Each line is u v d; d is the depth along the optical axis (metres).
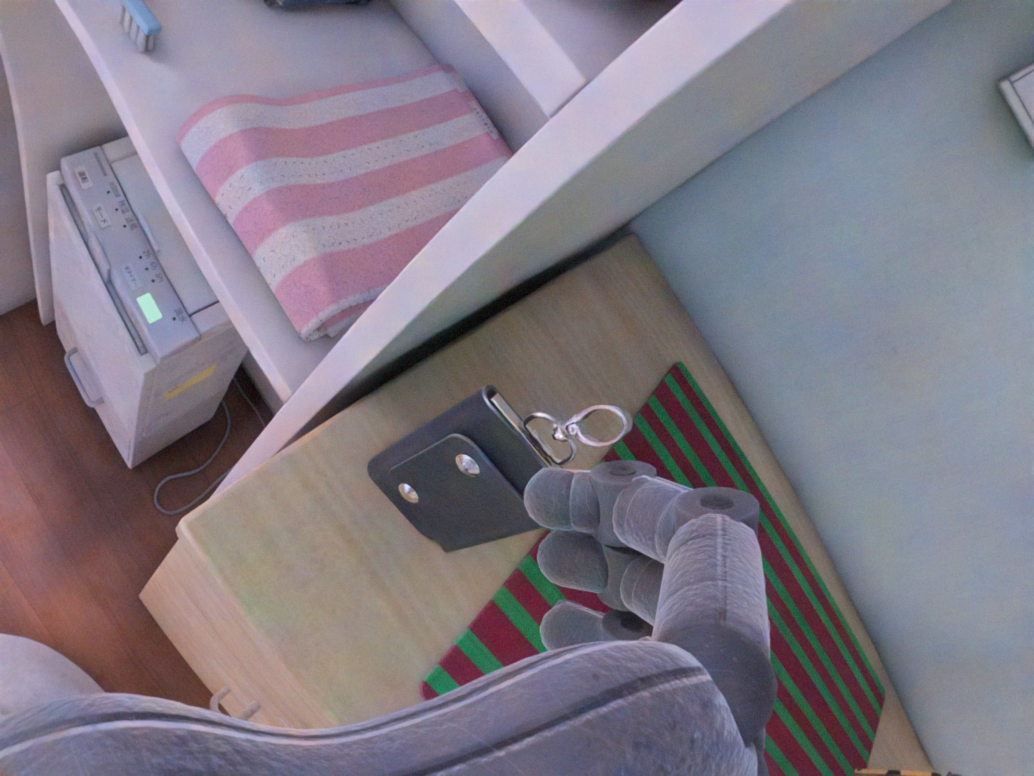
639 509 0.125
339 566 0.293
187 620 0.502
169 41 0.392
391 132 0.472
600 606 0.378
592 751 0.055
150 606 0.799
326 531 0.295
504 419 0.234
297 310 0.370
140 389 0.678
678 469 0.469
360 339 0.292
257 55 0.442
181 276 0.679
